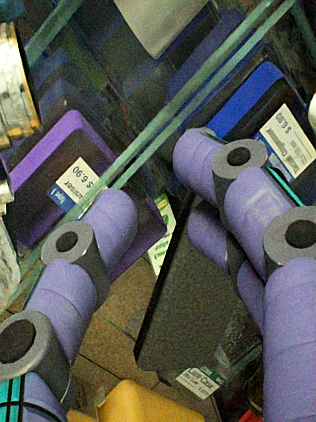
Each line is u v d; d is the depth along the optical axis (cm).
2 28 19.4
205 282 33.3
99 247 10.4
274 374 6.0
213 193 9.5
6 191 21.4
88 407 37.4
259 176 8.4
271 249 7.2
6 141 20.0
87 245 10.0
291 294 6.5
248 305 9.4
